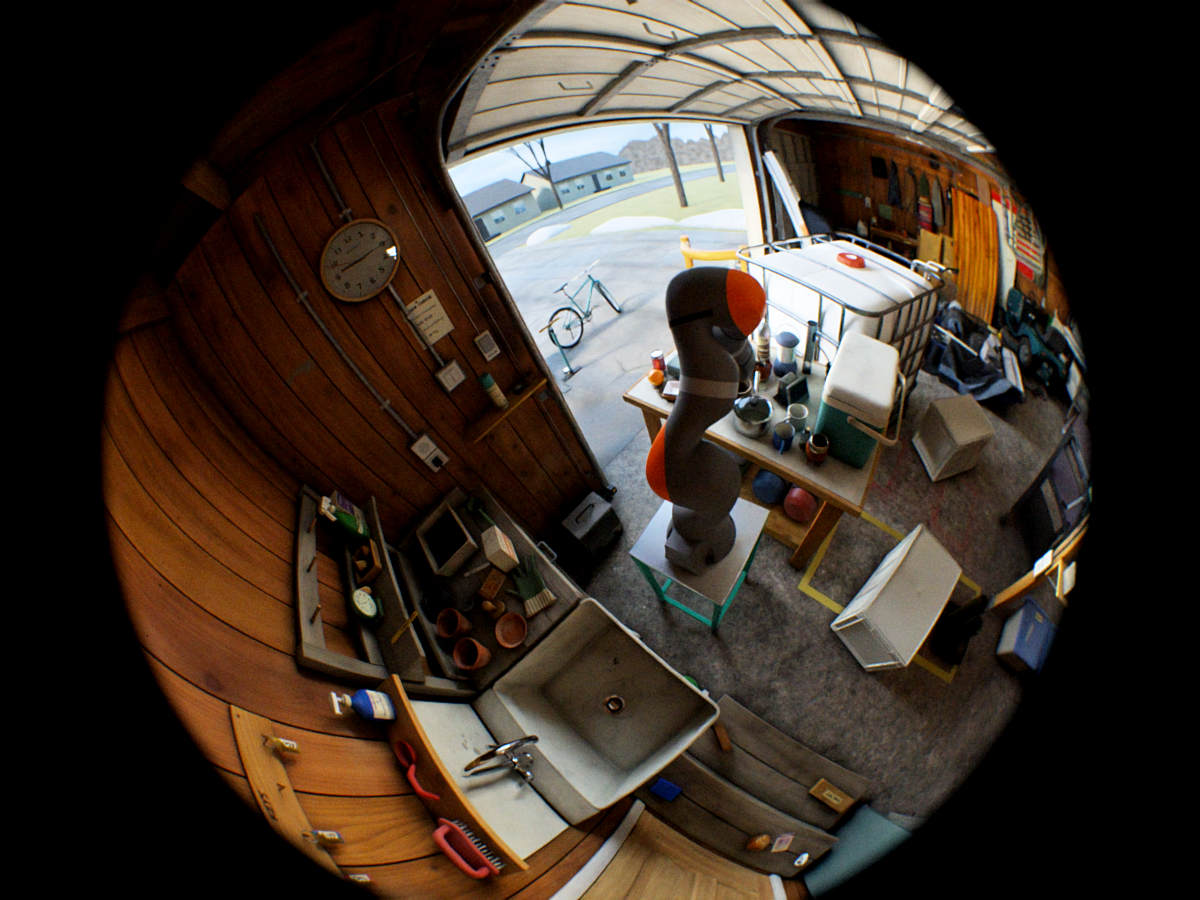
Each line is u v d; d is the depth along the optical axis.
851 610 1.061
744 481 1.700
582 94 0.647
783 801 0.538
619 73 0.541
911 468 1.421
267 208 0.354
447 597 0.997
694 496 0.670
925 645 0.763
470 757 0.512
